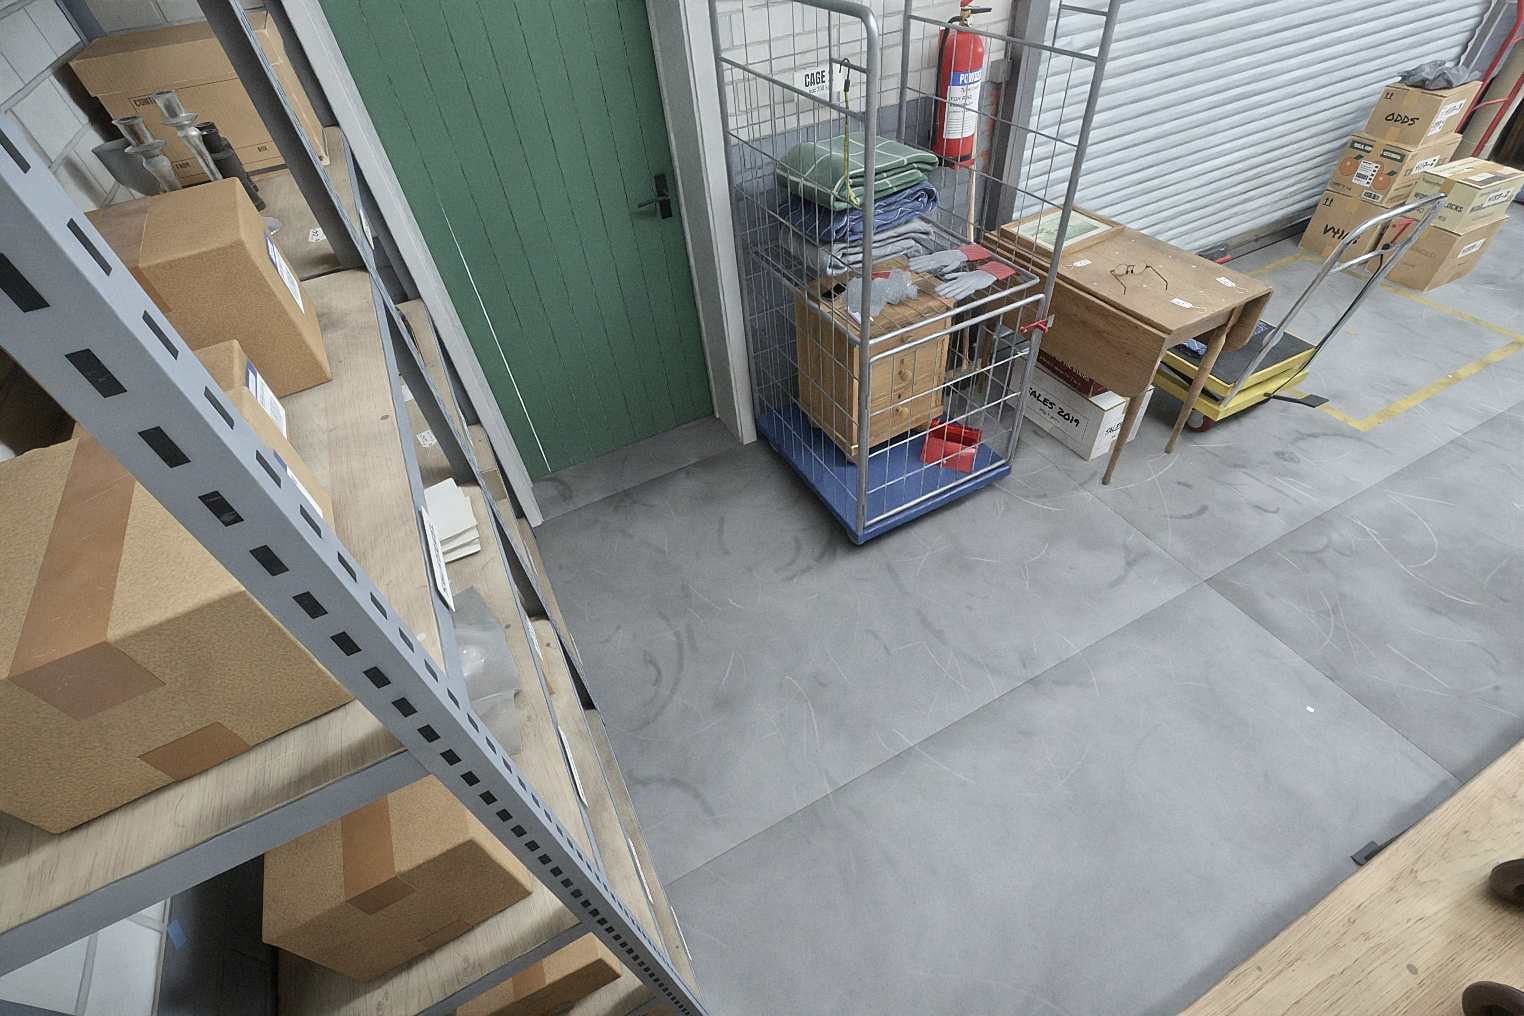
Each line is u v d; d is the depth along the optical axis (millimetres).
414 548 627
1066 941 1622
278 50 1336
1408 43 3338
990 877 1730
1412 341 3149
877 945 1646
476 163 2116
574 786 938
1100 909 1663
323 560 363
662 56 2133
